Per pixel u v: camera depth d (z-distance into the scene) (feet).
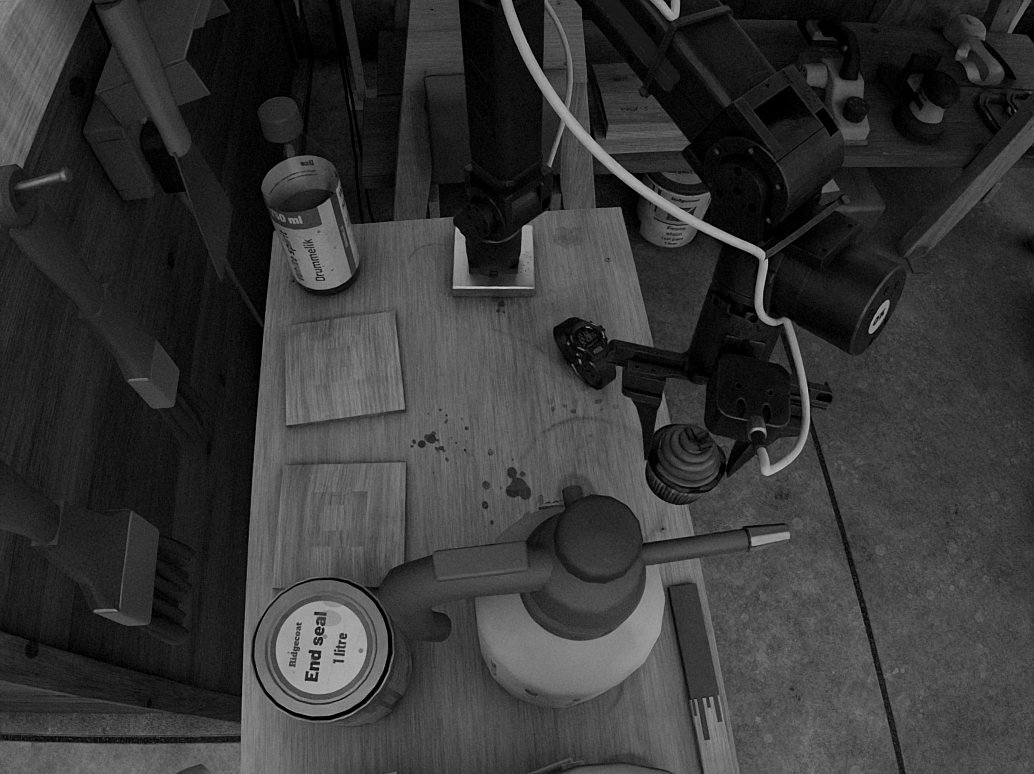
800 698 4.036
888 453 4.810
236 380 4.471
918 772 3.795
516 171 2.037
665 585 2.059
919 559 4.437
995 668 4.071
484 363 2.420
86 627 2.413
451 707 1.896
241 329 4.652
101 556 0.963
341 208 2.261
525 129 1.933
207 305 4.026
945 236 5.790
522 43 1.028
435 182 4.741
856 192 5.394
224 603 3.881
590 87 4.886
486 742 1.852
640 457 2.256
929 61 4.696
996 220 5.901
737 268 1.459
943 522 4.557
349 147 6.223
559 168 4.296
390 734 1.860
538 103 1.893
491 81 1.755
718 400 1.359
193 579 3.478
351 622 1.605
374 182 4.686
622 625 1.381
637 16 1.255
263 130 1.951
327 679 1.542
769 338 1.525
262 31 5.544
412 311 2.522
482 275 2.522
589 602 1.187
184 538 3.421
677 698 1.904
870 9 6.761
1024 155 4.854
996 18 5.544
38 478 2.230
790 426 1.608
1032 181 6.167
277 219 2.197
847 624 4.244
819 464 4.774
